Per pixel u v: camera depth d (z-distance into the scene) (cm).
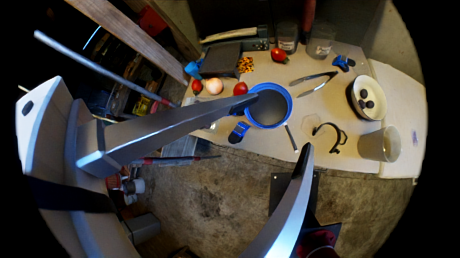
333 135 26.2
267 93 40.0
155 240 128.1
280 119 35.6
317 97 31.6
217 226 102.7
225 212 105.8
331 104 28.7
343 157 22.7
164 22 45.7
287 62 40.0
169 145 63.1
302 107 33.4
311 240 22.6
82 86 216.9
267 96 39.6
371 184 42.6
